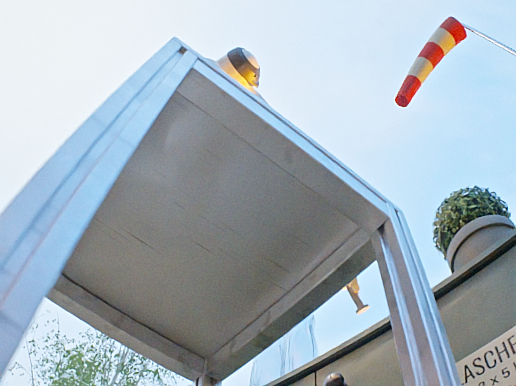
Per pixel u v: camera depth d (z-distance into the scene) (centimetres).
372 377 63.6
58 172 24.0
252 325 73.5
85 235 67.3
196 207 64.0
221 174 61.3
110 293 72.9
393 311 47.4
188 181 62.0
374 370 64.4
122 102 34.3
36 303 17.4
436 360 38.0
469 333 56.0
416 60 213.0
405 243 55.2
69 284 71.1
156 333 76.5
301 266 68.3
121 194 63.5
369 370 65.1
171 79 43.6
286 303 68.8
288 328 69.6
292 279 69.6
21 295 17.1
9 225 19.1
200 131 58.4
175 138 59.0
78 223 22.5
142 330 74.9
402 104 206.5
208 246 67.2
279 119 57.3
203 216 64.7
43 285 18.3
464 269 63.7
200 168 61.0
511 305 53.6
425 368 38.4
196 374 76.5
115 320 72.5
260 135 54.3
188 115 57.4
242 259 68.1
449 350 41.4
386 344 66.5
